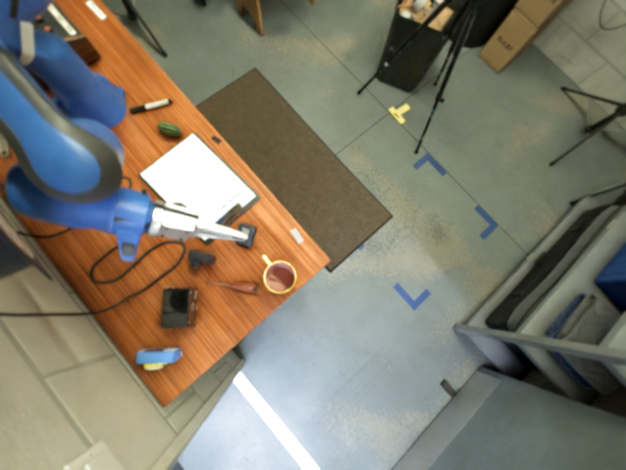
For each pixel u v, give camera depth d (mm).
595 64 2058
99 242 793
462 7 1304
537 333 1273
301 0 2135
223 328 778
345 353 1658
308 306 1692
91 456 483
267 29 2055
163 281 788
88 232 795
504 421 1284
